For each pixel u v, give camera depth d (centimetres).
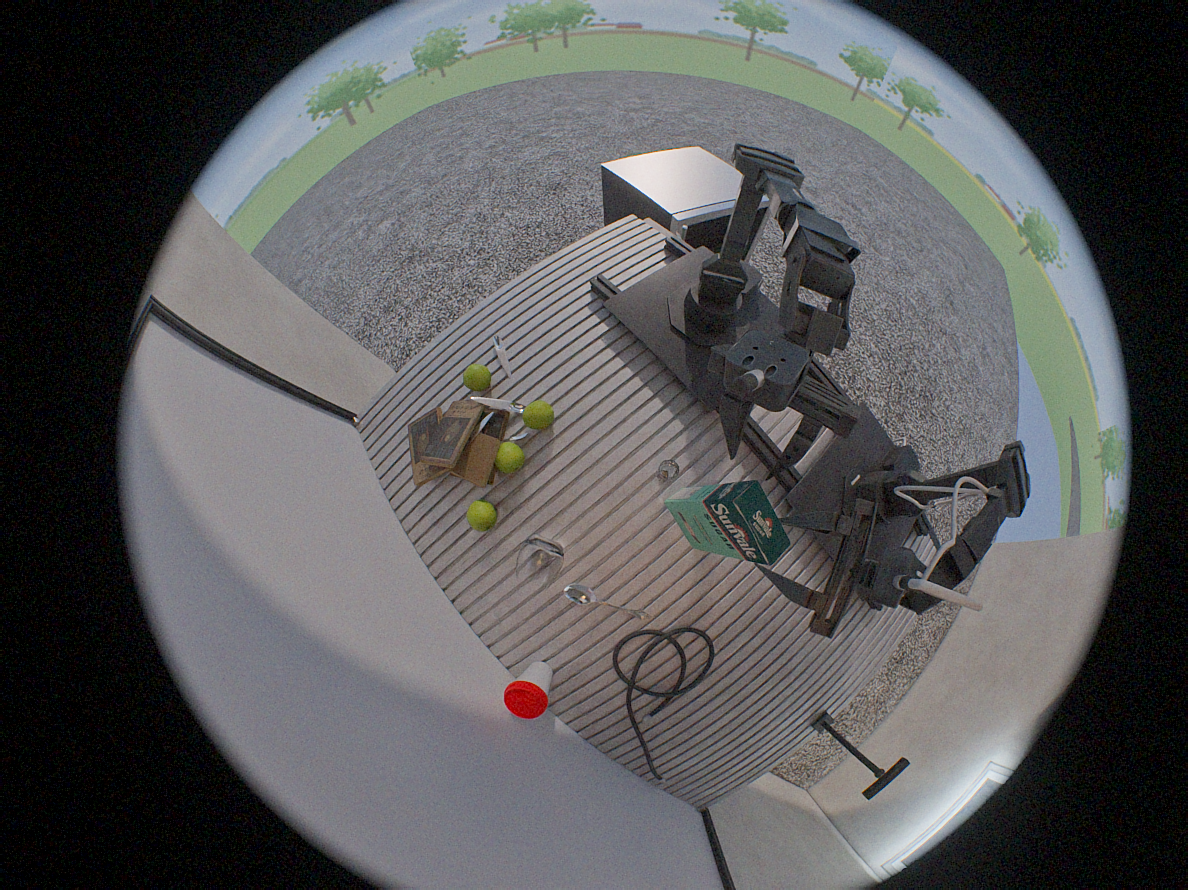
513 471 65.7
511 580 64.1
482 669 52.3
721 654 60.6
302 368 68.8
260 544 22.4
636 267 81.1
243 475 23.9
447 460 59.6
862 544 25.9
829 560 64.8
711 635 61.7
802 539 66.0
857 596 62.5
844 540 28.6
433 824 11.8
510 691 45.8
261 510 25.6
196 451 13.5
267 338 51.1
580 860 16.9
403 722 25.5
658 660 60.5
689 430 71.3
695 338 70.1
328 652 23.6
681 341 70.9
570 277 80.3
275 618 18.3
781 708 56.4
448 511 68.2
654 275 75.1
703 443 70.7
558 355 75.0
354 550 44.3
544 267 81.8
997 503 19.9
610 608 63.1
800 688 57.5
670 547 66.7
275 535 26.5
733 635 61.6
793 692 57.7
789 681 58.2
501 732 39.7
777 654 60.1
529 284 80.0
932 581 19.2
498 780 27.8
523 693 45.8
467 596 63.0
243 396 28.4
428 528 66.4
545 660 61.3
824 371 70.6
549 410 66.7
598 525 68.1
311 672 18.3
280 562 24.9
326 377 83.8
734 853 31.3
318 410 55.6
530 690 45.7
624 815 34.4
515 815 22.1
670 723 56.5
